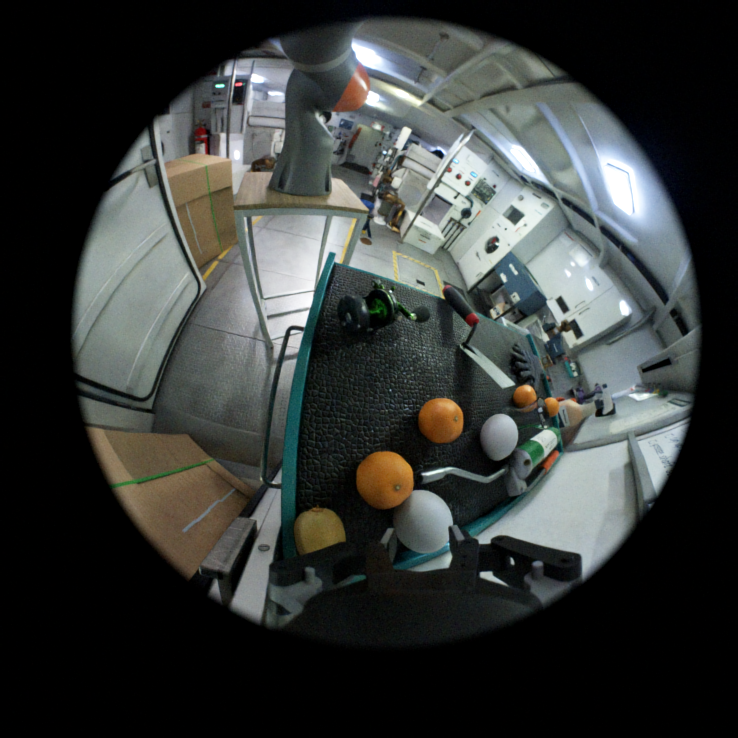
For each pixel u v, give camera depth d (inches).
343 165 169.94
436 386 10.01
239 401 31.18
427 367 10.42
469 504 6.78
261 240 55.90
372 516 5.15
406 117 76.10
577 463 8.66
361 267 71.91
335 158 152.60
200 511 8.38
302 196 16.65
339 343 8.73
